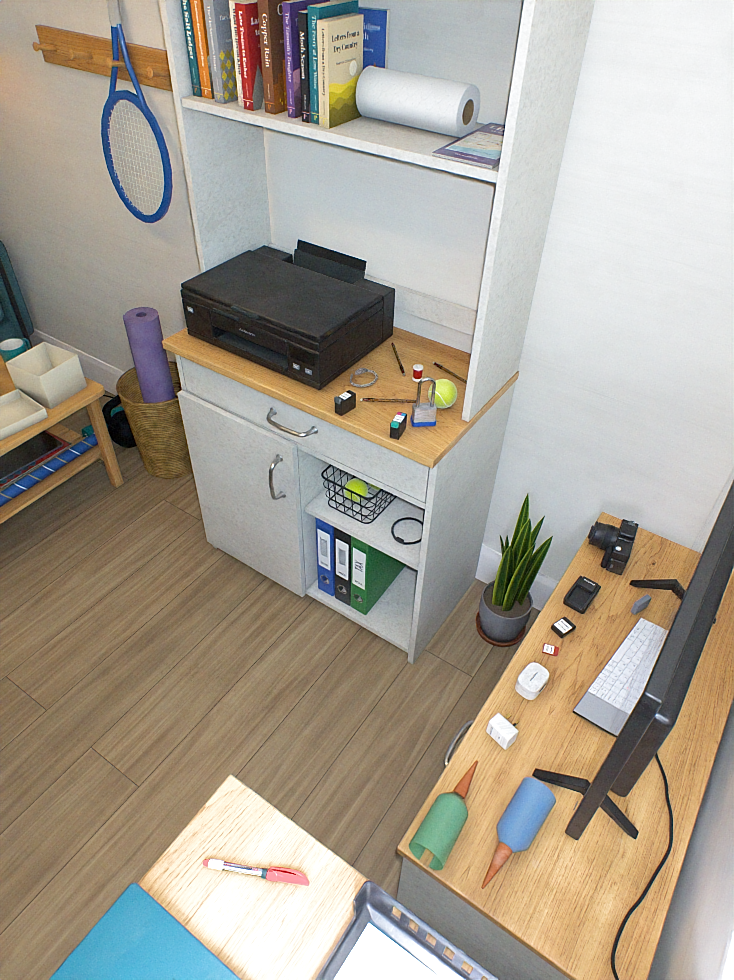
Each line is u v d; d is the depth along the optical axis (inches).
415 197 62.16
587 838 44.96
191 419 73.23
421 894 47.31
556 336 61.84
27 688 73.71
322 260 69.05
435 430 57.76
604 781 37.36
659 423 60.83
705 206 49.26
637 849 44.54
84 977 30.21
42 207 96.91
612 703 51.64
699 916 39.10
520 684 51.95
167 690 73.90
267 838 35.57
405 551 68.05
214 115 60.77
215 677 75.20
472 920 44.40
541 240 55.55
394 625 78.05
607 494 68.42
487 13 49.22
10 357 86.63
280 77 53.00
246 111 54.56
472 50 51.17
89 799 65.23
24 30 79.12
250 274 66.18
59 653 77.01
